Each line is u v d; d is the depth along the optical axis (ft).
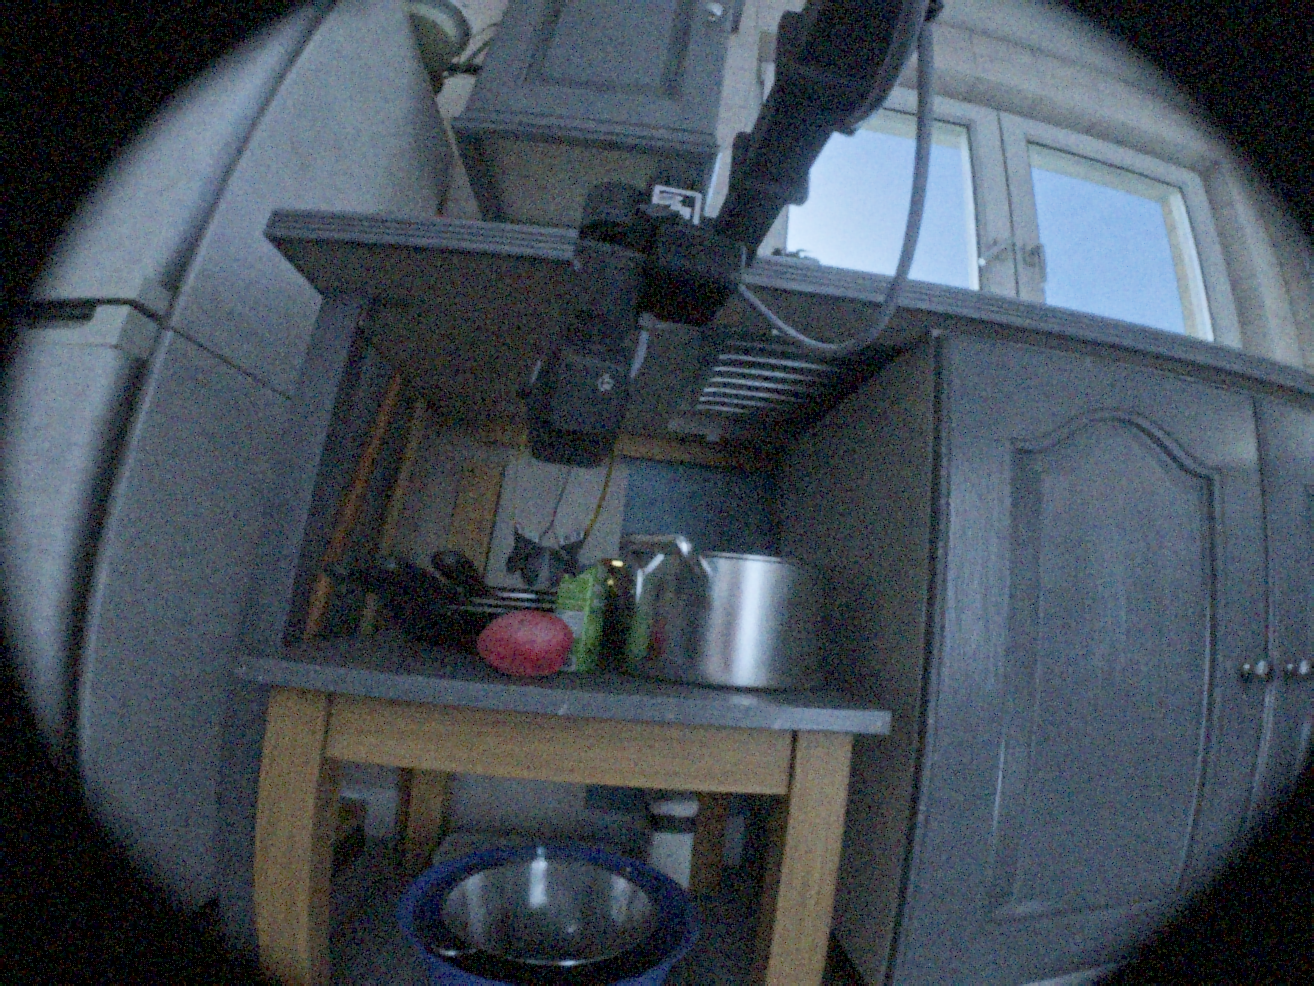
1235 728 1.714
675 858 2.632
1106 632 1.724
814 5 0.717
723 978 2.155
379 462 3.163
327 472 1.903
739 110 4.278
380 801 3.165
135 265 1.507
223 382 1.979
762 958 1.561
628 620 1.959
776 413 3.314
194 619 1.969
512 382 2.855
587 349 1.177
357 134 2.503
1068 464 1.826
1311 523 1.922
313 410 1.864
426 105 3.141
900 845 1.620
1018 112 5.000
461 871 2.260
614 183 1.201
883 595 2.023
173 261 1.611
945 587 1.697
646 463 3.727
